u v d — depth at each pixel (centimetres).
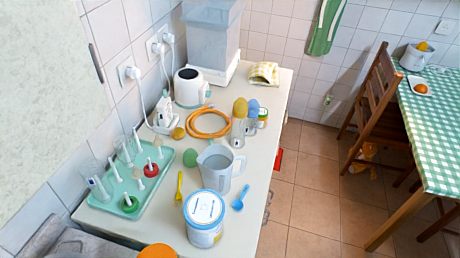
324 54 192.4
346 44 188.0
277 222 170.5
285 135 227.8
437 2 156.9
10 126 20.3
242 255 69.0
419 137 126.5
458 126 133.9
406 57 169.1
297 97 229.3
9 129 20.3
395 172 205.1
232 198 80.8
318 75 210.0
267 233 164.8
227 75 117.1
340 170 199.8
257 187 84.1
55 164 25.5
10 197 21.7
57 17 22.1
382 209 181.3
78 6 62.7
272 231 165.9
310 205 180.5
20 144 21.5
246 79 127.8
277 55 208.8
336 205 181.6
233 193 82.1
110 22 74.6
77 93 26.2
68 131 26.2
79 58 25.4
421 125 132.9
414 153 121.8
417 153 119.7
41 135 23.2
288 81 128.5
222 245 70.5
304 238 163.8
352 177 199.4
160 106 91.4
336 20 174.5
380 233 145.5
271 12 188.4
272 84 125.0
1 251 57.8
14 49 19.3
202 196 66.6
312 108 232.4
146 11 90.7
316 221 172.3
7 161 20.7
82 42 25.3
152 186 81.9
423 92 151.9
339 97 217.5
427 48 167.7
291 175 197.7
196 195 66.7
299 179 195.5
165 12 103.5
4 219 21.6
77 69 25.5
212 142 97.0
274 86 124.4
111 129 86.8
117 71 82.8
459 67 176.7
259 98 117.5
